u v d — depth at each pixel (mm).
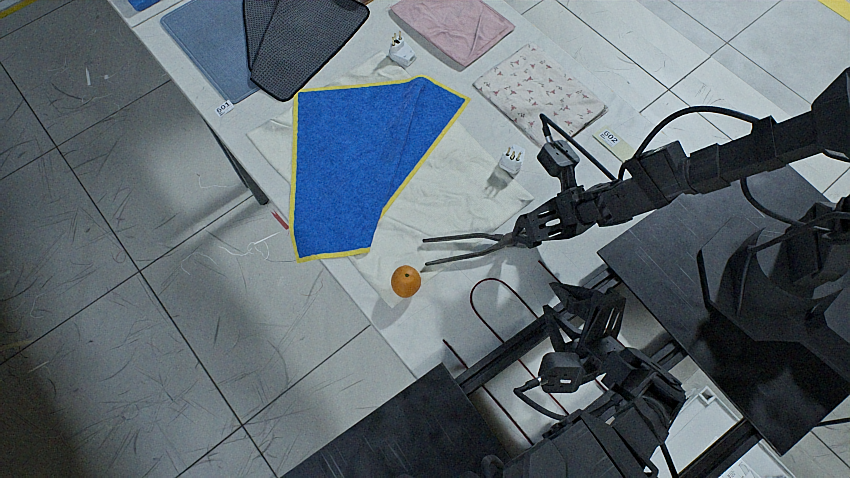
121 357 1643
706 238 905
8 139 1953
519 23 1140
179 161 1909
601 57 2067
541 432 825
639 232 911
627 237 908
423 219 965
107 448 1543
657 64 2050
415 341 881
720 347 835
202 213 1829
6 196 1863
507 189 986
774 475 1366
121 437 1554
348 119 1047
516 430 826
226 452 1535
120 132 1959
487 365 839
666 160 660
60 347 1657
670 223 917
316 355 1639
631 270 885
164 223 1816
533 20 2142
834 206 721
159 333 1671
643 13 2150
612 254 896
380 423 797
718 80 2019
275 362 1633
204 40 1128
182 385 1609
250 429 1559
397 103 1060
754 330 835
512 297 908
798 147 559
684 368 859
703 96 1992
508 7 1157
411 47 1118
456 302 906
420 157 1012
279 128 1044
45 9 2195
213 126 1048
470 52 1099
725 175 621
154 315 1693
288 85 1080
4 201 1856
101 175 1891
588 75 1085
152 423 1568
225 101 1071
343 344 1651
